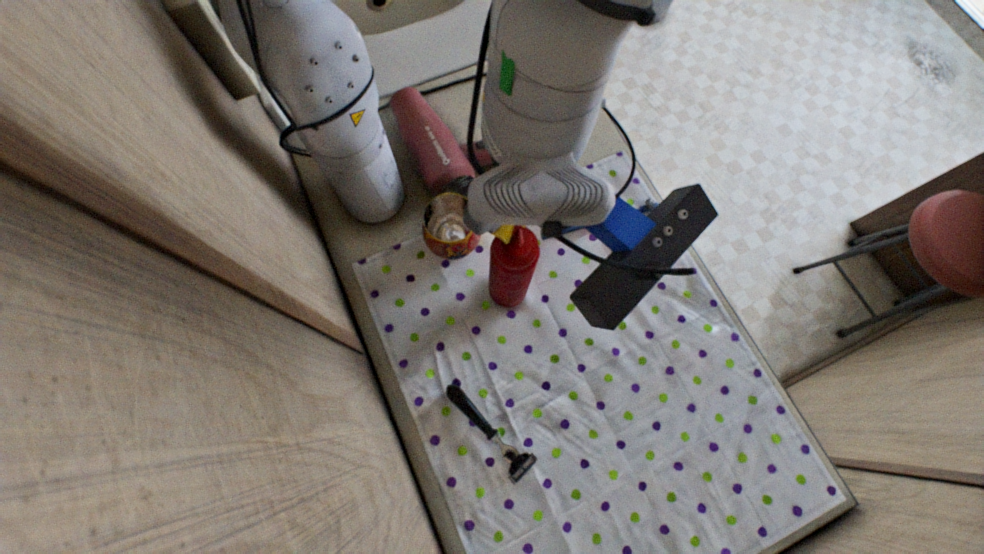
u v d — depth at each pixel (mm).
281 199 513
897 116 1673
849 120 1663
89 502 126
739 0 1831
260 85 653
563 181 270
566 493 551
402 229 654
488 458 561
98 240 177
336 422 363
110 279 174
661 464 562
